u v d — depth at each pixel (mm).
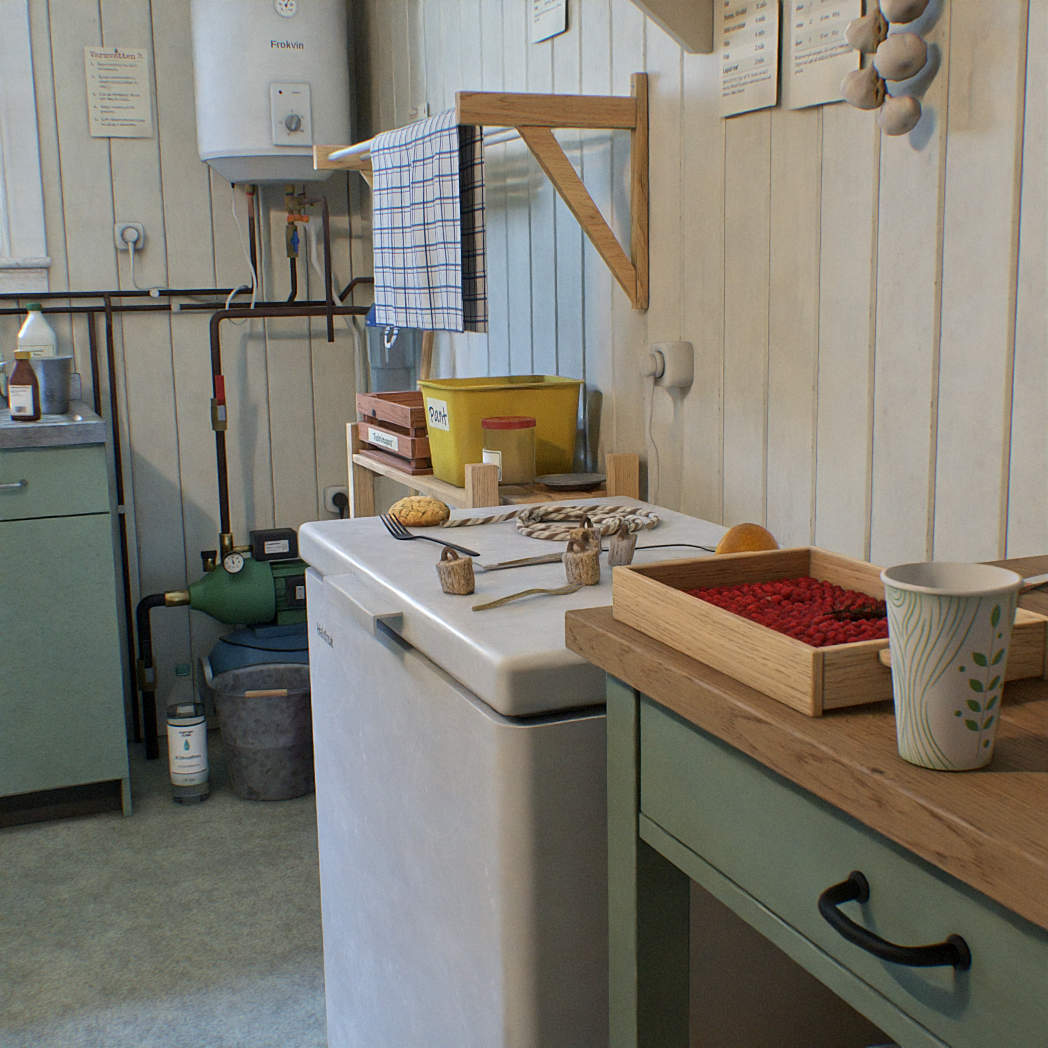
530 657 1260
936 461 1586
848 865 898
